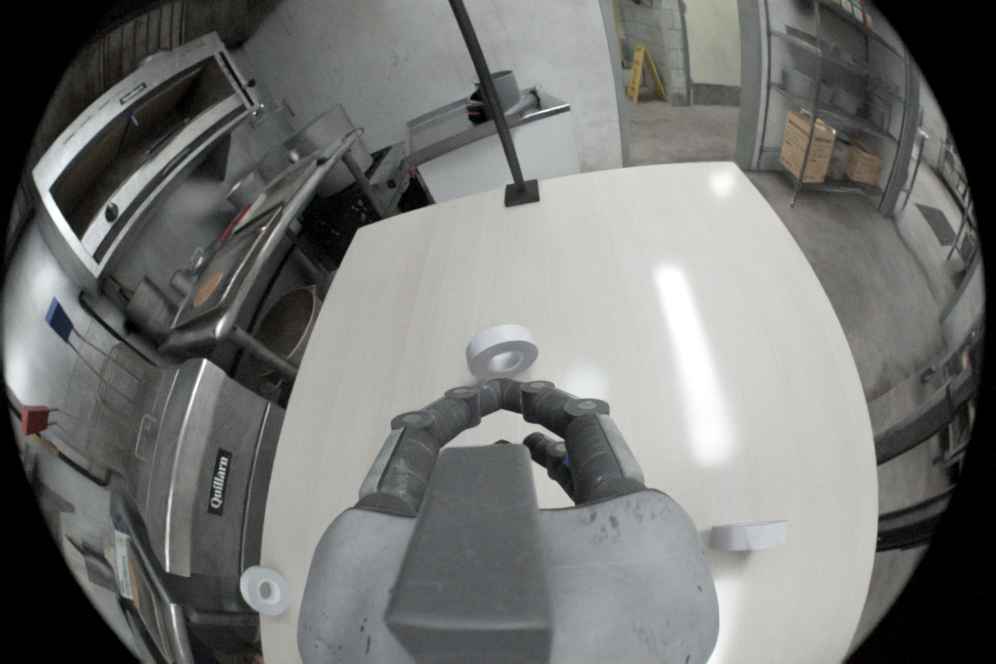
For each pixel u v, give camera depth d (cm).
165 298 62.4
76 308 30.1
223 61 57.4
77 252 20.1
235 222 86.4
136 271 59.8
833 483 13.9
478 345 29.3
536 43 111.1
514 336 29.0
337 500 30.6
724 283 31.5
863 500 10.0
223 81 60.6
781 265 29.5
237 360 105.3
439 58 119.3
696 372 27.4
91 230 24.2
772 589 11.4
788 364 23.3
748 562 14.7
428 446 9.9
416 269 49.7
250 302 120.2
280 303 95.7
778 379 23.1
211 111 58.4
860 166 76.5
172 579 36.1
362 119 146.5
